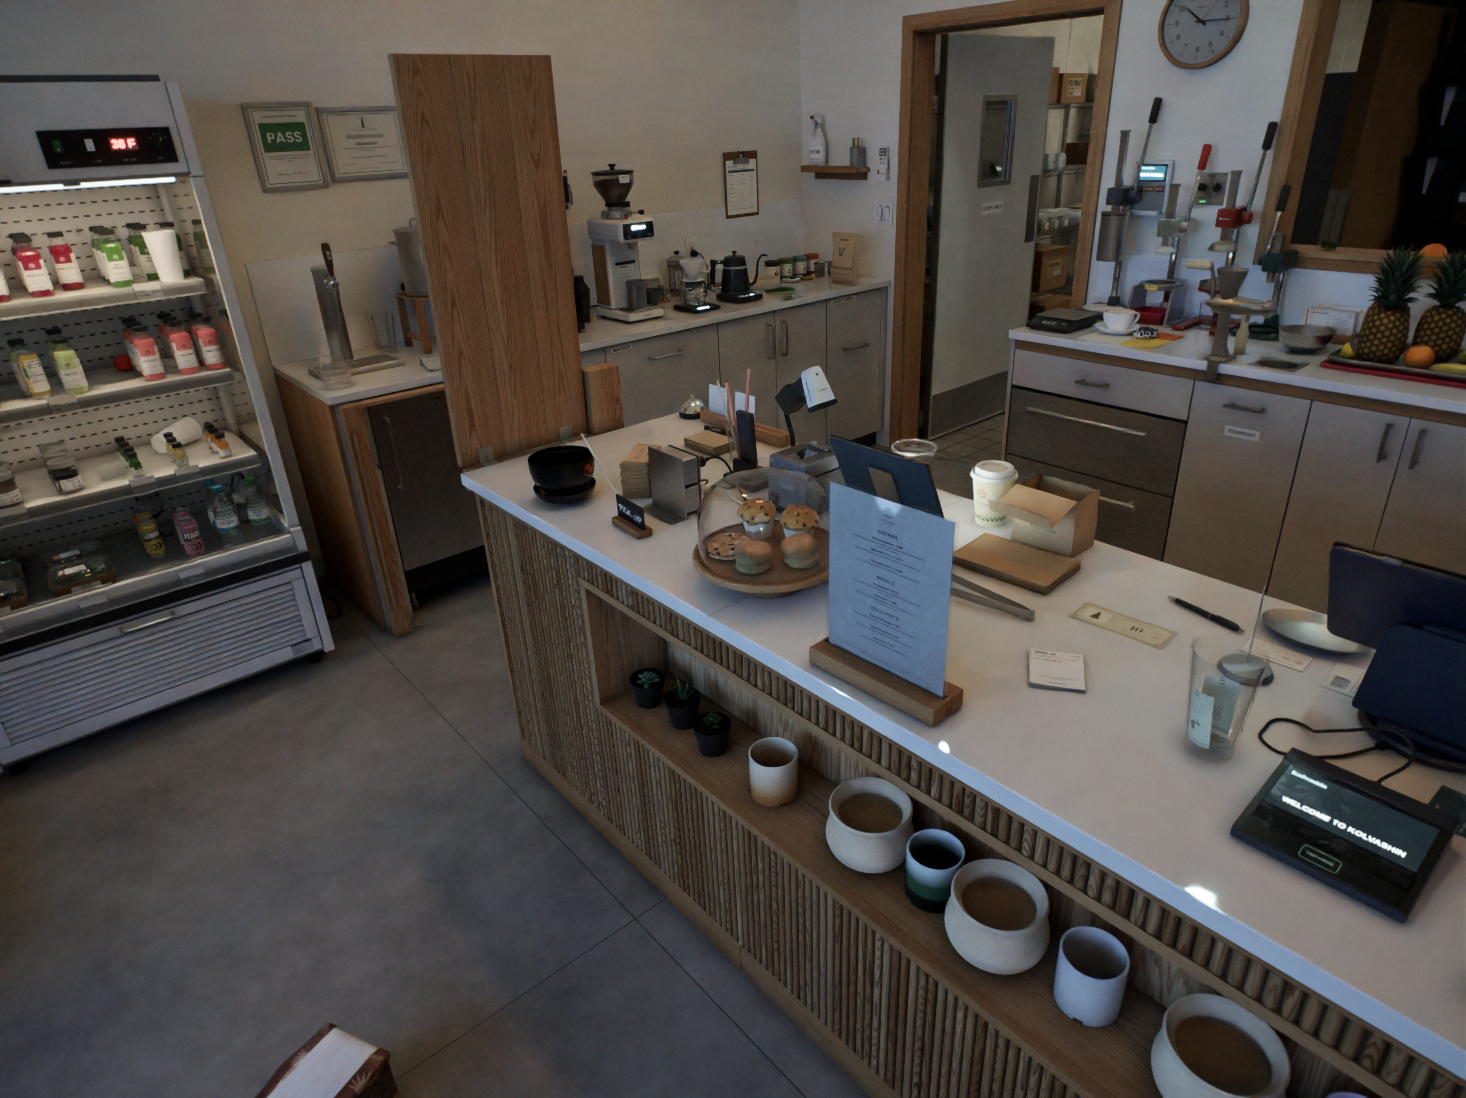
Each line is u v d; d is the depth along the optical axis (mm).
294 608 3030
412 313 3703
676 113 4254
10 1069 1820
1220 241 3223
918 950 1448
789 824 1718
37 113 2251
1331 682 1305
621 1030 1845
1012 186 4862
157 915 2168
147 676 2790
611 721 2093
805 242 5005
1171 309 3395
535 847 2324
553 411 2409
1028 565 1640
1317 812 1034
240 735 2812
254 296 3304
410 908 2157
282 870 2286
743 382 4187
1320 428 2754
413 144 1953
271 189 3240
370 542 3227
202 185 2522
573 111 3915
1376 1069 904
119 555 2960
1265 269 3135
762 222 4779
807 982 1746
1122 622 1481
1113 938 1341
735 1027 1841
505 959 2014
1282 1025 965
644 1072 1761
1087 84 6367
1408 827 1001
